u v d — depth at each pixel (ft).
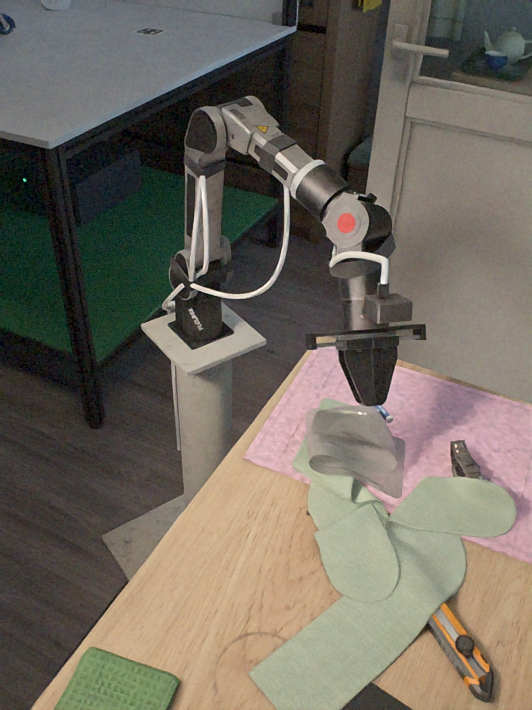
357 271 2.566
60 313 6.614
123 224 8.115
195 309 3.721
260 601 2.381
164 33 7.103
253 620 2.322
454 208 5.600
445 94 5.033
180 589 2.407
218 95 8.885
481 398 3.265
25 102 5.211
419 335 2.715
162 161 10.042
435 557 2.534
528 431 3.093
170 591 2.399
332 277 8.772
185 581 2.434
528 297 5.728
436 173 5.505
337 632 2.287
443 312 6.209
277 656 2.210
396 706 2.092
